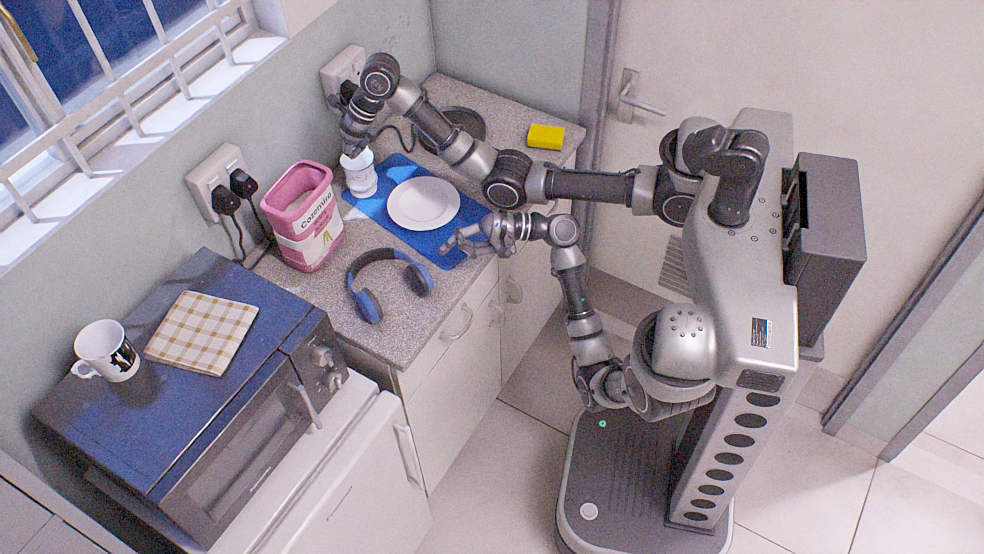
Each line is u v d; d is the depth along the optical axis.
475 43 2.014
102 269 1.394
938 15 1.400
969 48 1.413
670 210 1.462
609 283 2.567
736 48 1.679
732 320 1.085
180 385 1.309
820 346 1.271
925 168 1.642
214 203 1.522
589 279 2.612
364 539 1.743
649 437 2.149
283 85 1.628
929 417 2.115
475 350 2.021
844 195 1.152
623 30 1.804
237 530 1.415
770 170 1.269
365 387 1.599
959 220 1.688
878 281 1.941
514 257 1.987
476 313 1.905
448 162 1.560
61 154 1.314
